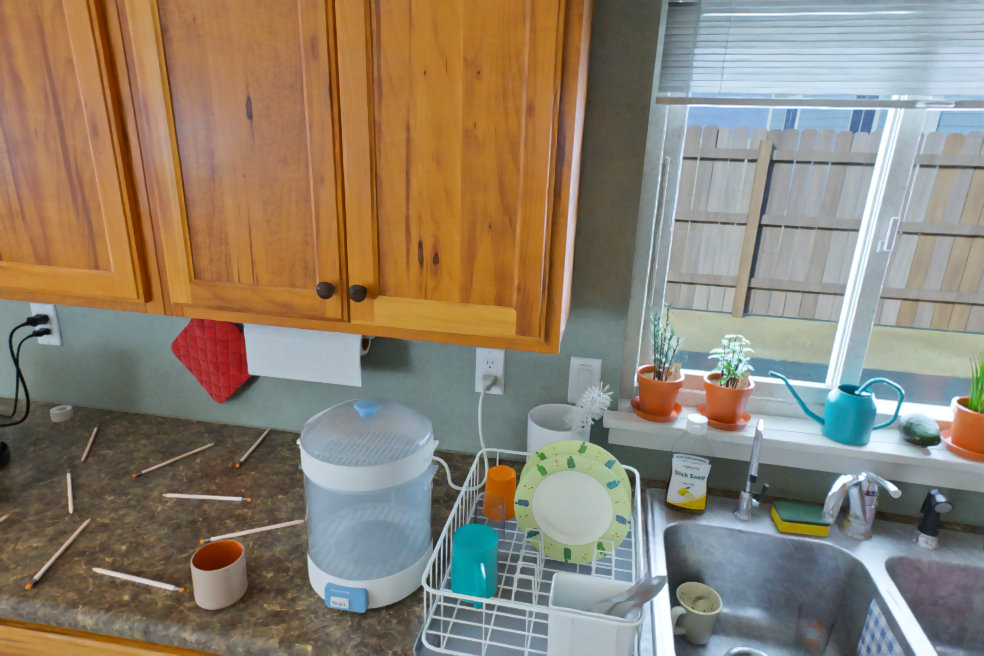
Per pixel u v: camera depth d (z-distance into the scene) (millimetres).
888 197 1250
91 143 1099
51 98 1095
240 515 1263
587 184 1275
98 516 1250
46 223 1174
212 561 1071
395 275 1074
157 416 1657
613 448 1445
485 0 915
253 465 1442
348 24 955
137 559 1135
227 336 1520
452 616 1022
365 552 1095
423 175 1011
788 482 1389
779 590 1288
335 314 1111
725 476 1413
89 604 1033
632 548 1163
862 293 1314
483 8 919
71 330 1634
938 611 1236
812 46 1145
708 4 1161
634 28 1173
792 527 1264
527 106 941
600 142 1245
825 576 1257
